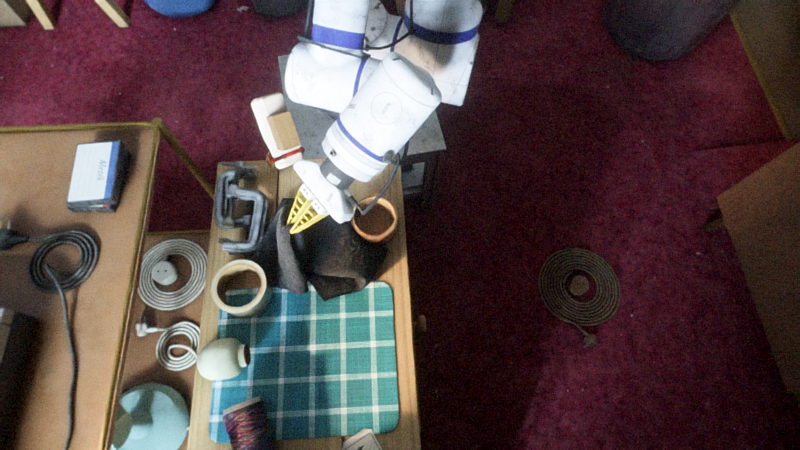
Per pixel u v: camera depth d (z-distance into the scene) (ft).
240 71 5.669
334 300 2.746
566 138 5.358
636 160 5.256
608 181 5.144
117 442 2.698
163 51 5.773
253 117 5.407
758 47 5.932
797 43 5.968
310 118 3.960
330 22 2.327
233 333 2.662
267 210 2.877
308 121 3.948
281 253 2.597
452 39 2.953
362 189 3.046
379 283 2.791
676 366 4.375
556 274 4.693
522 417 4.181
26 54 5.722
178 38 5.859
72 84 5.554
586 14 6.125
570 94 5.607
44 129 2.571
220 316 2.699
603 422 4.174
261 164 3.108
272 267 2.765
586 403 4.235
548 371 4.340
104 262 2.317
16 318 2.067
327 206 2.302
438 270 4.711
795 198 3.664
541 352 4.407
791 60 5.855
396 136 2.102
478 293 4.623
